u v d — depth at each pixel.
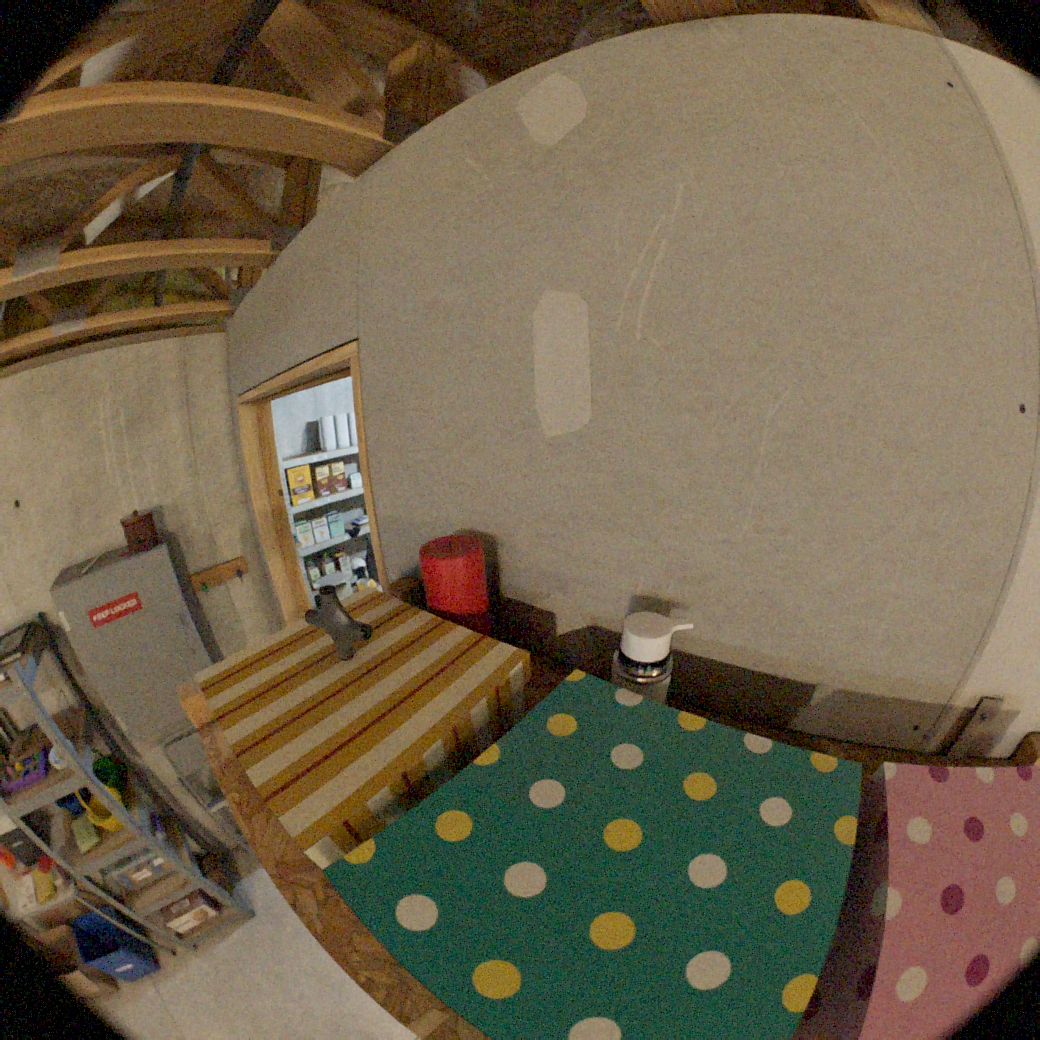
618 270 0.272
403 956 0.080
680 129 0.192
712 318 0.245
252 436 1.057
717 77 0.149
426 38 0.283
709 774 0.177
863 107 0.094
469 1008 0.059
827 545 0.239
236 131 0.203
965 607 0.167
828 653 0.252
